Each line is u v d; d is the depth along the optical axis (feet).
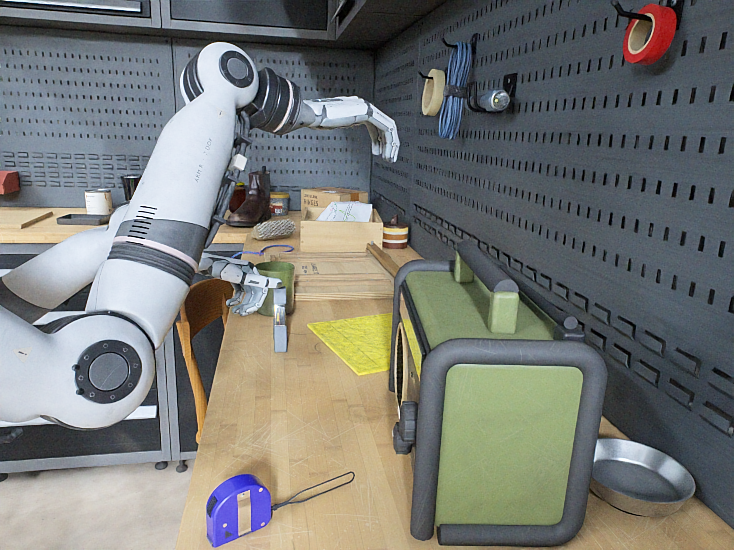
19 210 7.008
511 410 1.515
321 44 7.159
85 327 1.350
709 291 1.817
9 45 6.741
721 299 1.770
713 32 1.797
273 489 1.844
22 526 5.869
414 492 1.572
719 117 1.773
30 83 6.886
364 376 2.703
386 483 1.896
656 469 1.940
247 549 1.582
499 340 1.467
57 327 1.348
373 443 2.133
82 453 6.520
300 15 6.622
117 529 5.863
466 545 1.607
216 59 1.708
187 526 1.664
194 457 6.781
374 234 5.340
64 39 6.821
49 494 6.370
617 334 2.298
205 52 1.713
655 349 2.046
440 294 1.997
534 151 3.004
